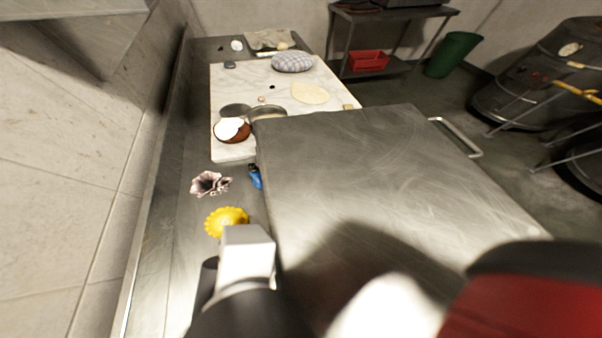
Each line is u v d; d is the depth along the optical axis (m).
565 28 1.226
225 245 0.146
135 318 0.288
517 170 1.515
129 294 0.293
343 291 0.174
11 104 0.245
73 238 0.271
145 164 0.465
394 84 2.341
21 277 0.211
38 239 0.234
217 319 0.102
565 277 0.050
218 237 0.417
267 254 0.155
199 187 0.451
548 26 1.784
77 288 0.259
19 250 0.215
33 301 0.215
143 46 0.614
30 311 0.211
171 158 0.518
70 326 0.241
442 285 0.176
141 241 0.342
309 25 1.911
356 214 0.220
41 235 0.238
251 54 1.054
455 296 0.171
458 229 0.208
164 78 0.698
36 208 0.240
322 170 0.260
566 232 1.209
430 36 2.289
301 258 0.191
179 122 0.630
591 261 0.050
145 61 0.600
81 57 0.347
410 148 0.284
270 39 1.095
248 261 0.149
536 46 1.391
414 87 2.296
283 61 0.812
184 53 0.891
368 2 1.669
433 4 1.605
